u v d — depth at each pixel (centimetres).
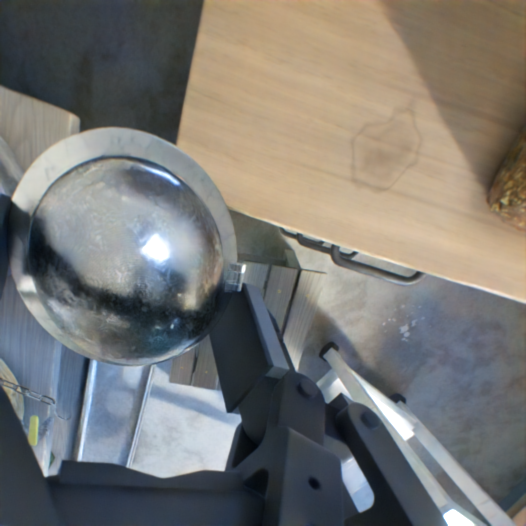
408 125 30.1
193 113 30.5
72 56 97.3
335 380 112.4
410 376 133.5
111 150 7.9
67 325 8.3
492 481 153.7
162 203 7.4
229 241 9.6
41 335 68.7
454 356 128.9
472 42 27.7
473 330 124.2
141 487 5.4
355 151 31.0
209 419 148.3
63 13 93.7
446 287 118.2
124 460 123.4
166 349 8.9
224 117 30.5
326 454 6.7
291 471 6.1
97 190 7.2
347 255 65.6
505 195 28.8
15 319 67.5
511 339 125.0
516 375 130.9
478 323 123.0
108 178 7.3
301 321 81.1
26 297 9.3
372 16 27.3
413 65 28.4
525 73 28.3
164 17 92.7
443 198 32.3
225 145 31.3
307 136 30.7
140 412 111.5
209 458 158.2
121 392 110.3
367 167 31.5
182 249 7.6
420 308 121.7
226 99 30.0
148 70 97.5
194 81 29.6
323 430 8.0
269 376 9.2
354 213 33.1
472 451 147.3
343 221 33.5
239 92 29.7
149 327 8.0
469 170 31.3
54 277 7.6
